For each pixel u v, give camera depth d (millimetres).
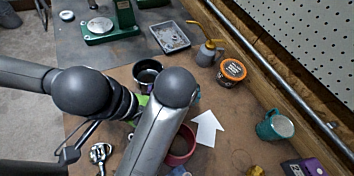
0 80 348
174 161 390
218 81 638
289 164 466
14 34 1801
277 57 511
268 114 562
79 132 485
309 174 411
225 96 620
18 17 1846
